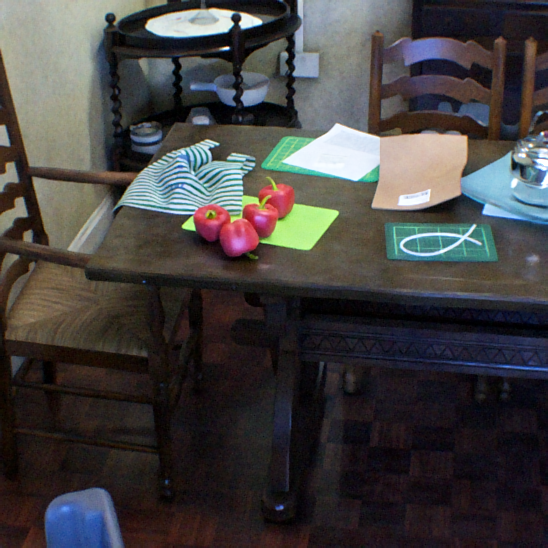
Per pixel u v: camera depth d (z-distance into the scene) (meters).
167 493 3.058
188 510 3.043
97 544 1.876
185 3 4.361
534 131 3.433
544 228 2.727
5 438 3.098
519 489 3.095
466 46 3.376
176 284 2.569
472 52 3.376
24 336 2.938
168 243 2.680
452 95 3.437
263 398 3.475
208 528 2.982
